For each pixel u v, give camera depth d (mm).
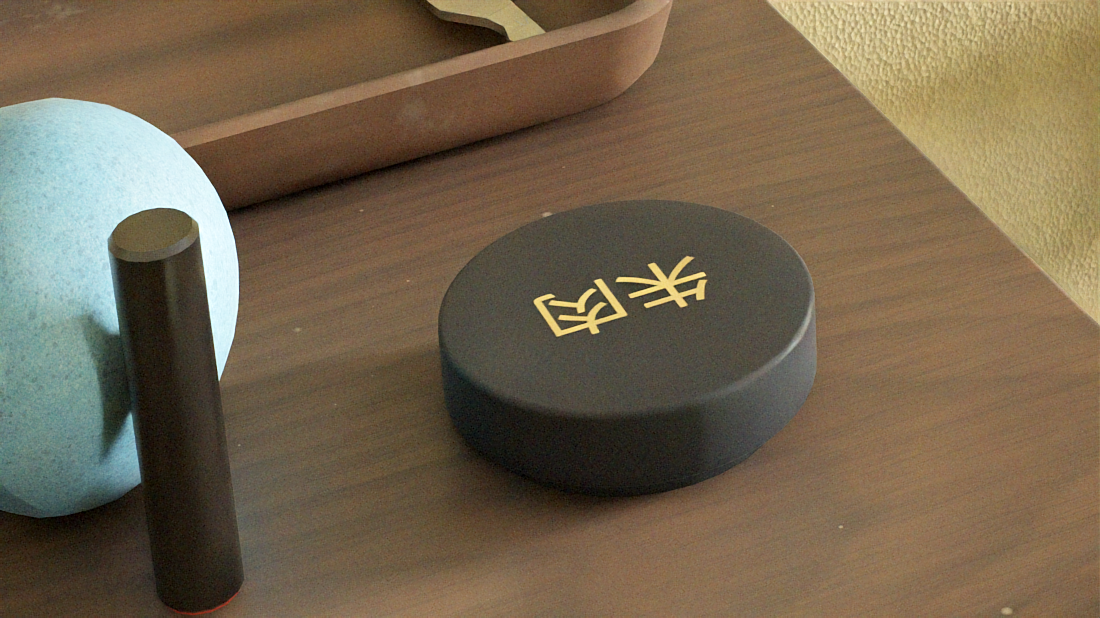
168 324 435
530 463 470
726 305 485
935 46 813
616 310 487
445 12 608
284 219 563
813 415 487
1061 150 843
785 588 447
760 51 605
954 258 526
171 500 447
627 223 512
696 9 625
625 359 474
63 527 481
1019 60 826
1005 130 833
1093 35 832
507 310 491
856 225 540
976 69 821
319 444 495
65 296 445
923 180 552
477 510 473
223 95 600
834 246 534
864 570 449
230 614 456
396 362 515
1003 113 831
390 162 573
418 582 458
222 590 456
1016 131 835
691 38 614
